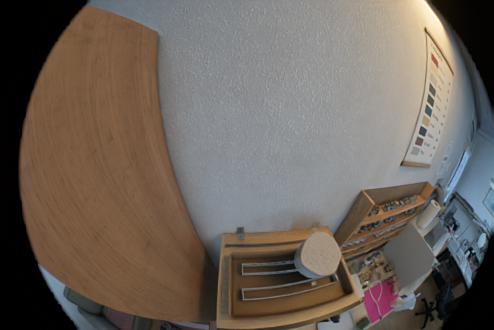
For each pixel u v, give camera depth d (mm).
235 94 252
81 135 67
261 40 195
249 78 237
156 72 188
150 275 164
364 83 242
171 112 253
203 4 133
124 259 117
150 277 162
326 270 252
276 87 250
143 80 159
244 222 461
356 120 295
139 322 464
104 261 80
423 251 447
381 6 101
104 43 52
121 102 124
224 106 263
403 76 214
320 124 298
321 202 443
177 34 163
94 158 91
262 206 424
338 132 311
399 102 261
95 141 90
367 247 685
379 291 570
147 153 208
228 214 433
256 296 296
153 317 117
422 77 199
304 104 272
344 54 207
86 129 73
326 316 228
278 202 421
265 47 204
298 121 292
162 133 255
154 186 231
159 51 175
